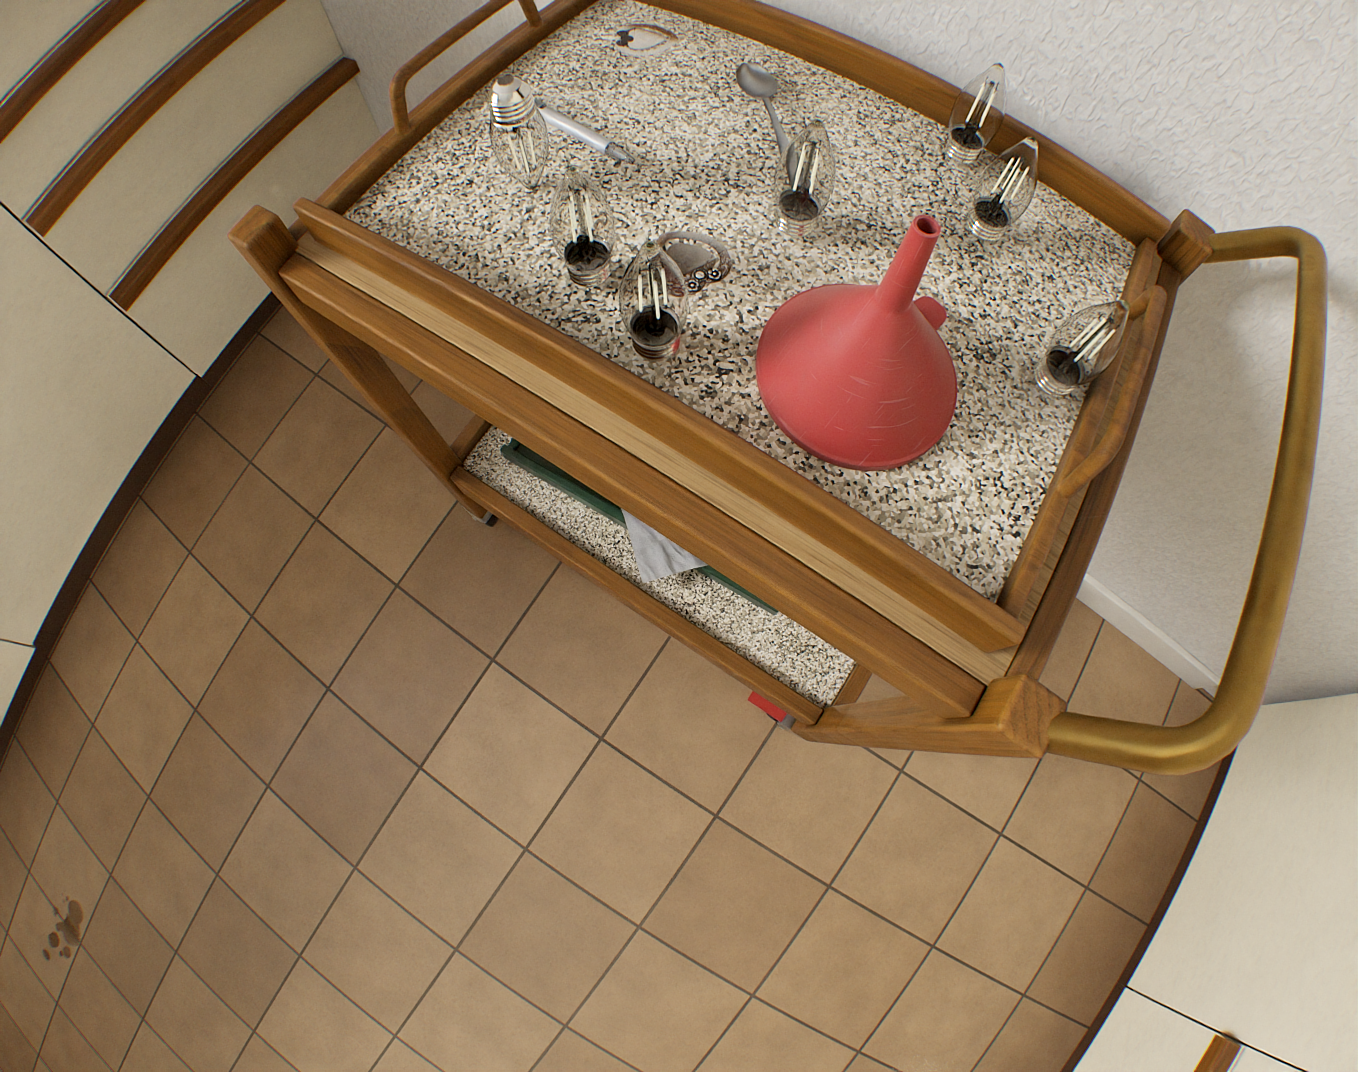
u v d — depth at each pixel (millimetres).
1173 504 688
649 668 983
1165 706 955
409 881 905
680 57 428
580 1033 851
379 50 796
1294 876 578
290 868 905
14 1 342
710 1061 839
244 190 855
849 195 392
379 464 1063
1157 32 294
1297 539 228
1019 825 918
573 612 1003
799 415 337
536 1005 861
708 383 358
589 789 942
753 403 355
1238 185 345
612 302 371
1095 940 865
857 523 305
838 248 381
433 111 401
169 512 1049
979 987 857
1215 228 389
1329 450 453
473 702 971
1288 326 401
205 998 840
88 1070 774
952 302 372
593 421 361
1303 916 525
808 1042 844
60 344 697
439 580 1016
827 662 755
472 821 929
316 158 942
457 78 436
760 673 735
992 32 380
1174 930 737
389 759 950
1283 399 459
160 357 892
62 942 843
